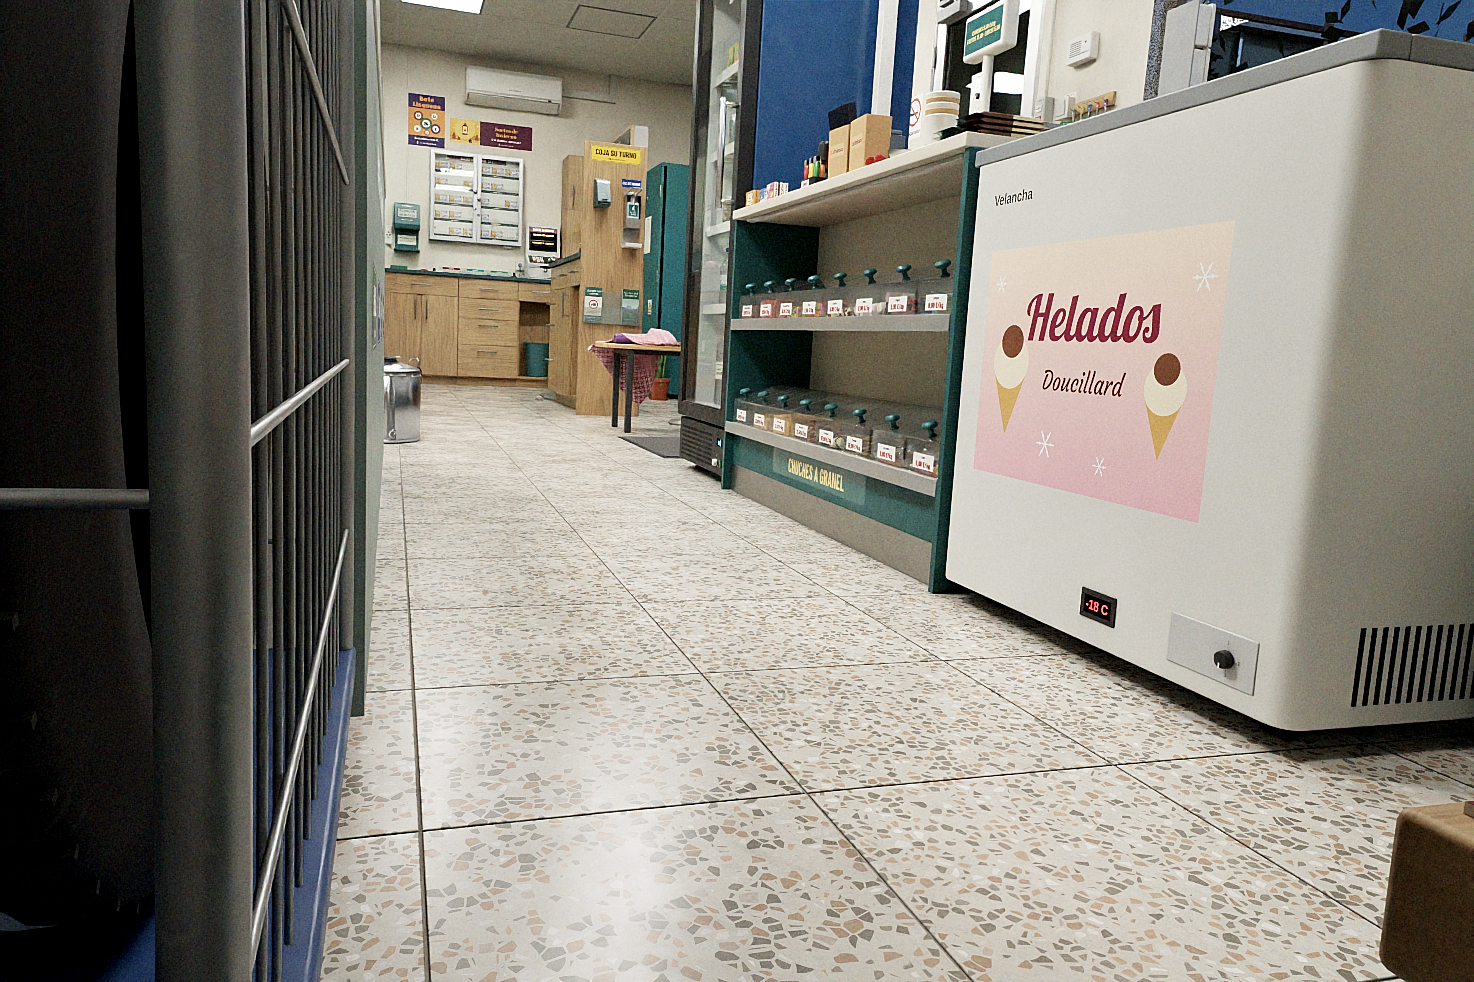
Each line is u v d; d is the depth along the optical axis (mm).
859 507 2428
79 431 311
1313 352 1210
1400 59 1154
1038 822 1058
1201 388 1371
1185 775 1203
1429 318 1220
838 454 2469
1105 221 1559
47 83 295
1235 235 1321
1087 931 863
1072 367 1628
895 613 1869
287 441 435
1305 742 1335
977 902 898
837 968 791
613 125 9138
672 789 1087
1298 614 1236
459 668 1439
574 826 995
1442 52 1168
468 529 2444
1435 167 1189
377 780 1074
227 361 225
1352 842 1059
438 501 2817
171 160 215
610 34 7842
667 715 1300
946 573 1992
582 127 9057
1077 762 1222
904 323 2157
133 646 362
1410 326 1213
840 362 3151
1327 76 1199
